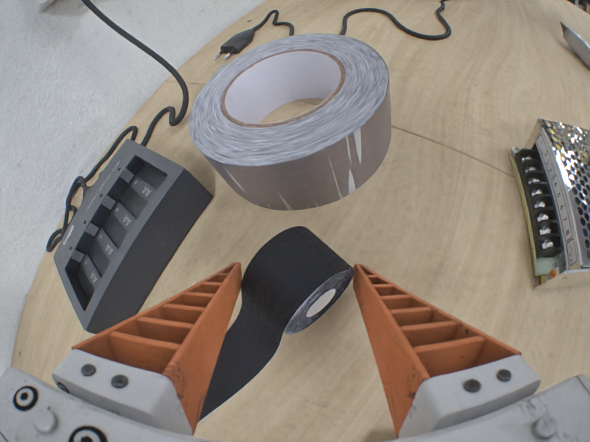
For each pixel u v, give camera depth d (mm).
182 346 64
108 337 63
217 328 93
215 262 177
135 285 165
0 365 191
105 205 184
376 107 134
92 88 248
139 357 64
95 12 158
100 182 195
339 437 114
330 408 122
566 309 100
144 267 167
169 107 263
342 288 137
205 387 74
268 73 194
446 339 75
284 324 115
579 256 81
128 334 65
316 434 117
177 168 167
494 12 231
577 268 82
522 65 180
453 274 134
